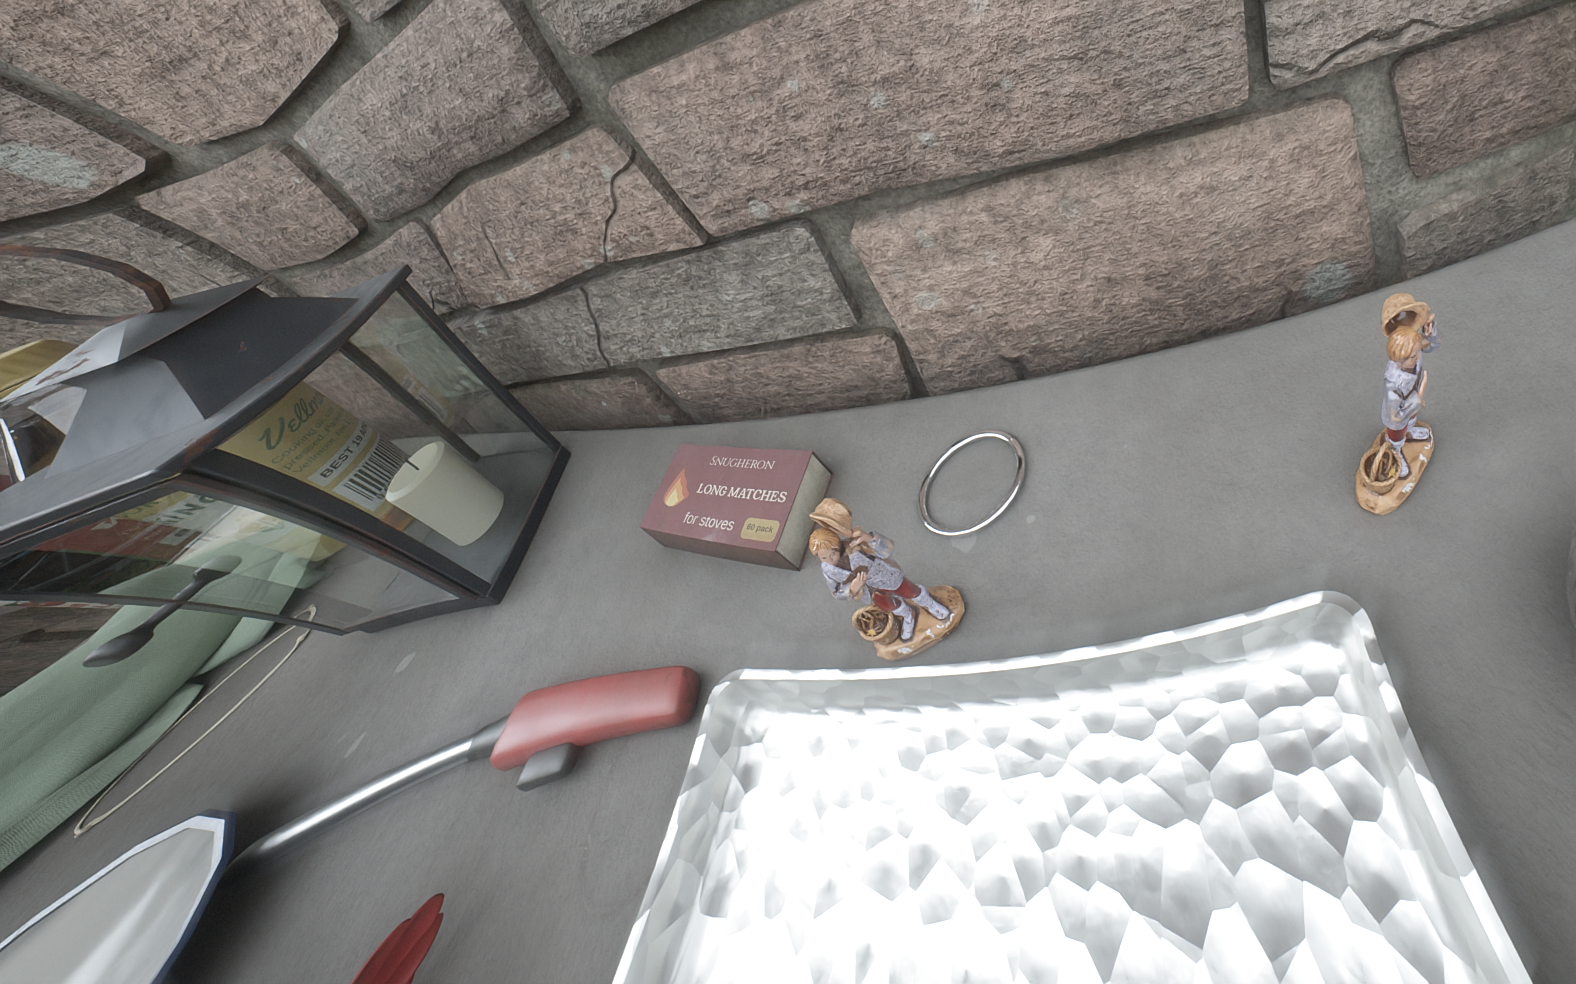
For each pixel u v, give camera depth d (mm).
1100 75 309
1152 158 337
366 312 346
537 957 224
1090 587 278
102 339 297
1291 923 163
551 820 254
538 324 460
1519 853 161
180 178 435
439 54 335
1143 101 315
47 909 314
